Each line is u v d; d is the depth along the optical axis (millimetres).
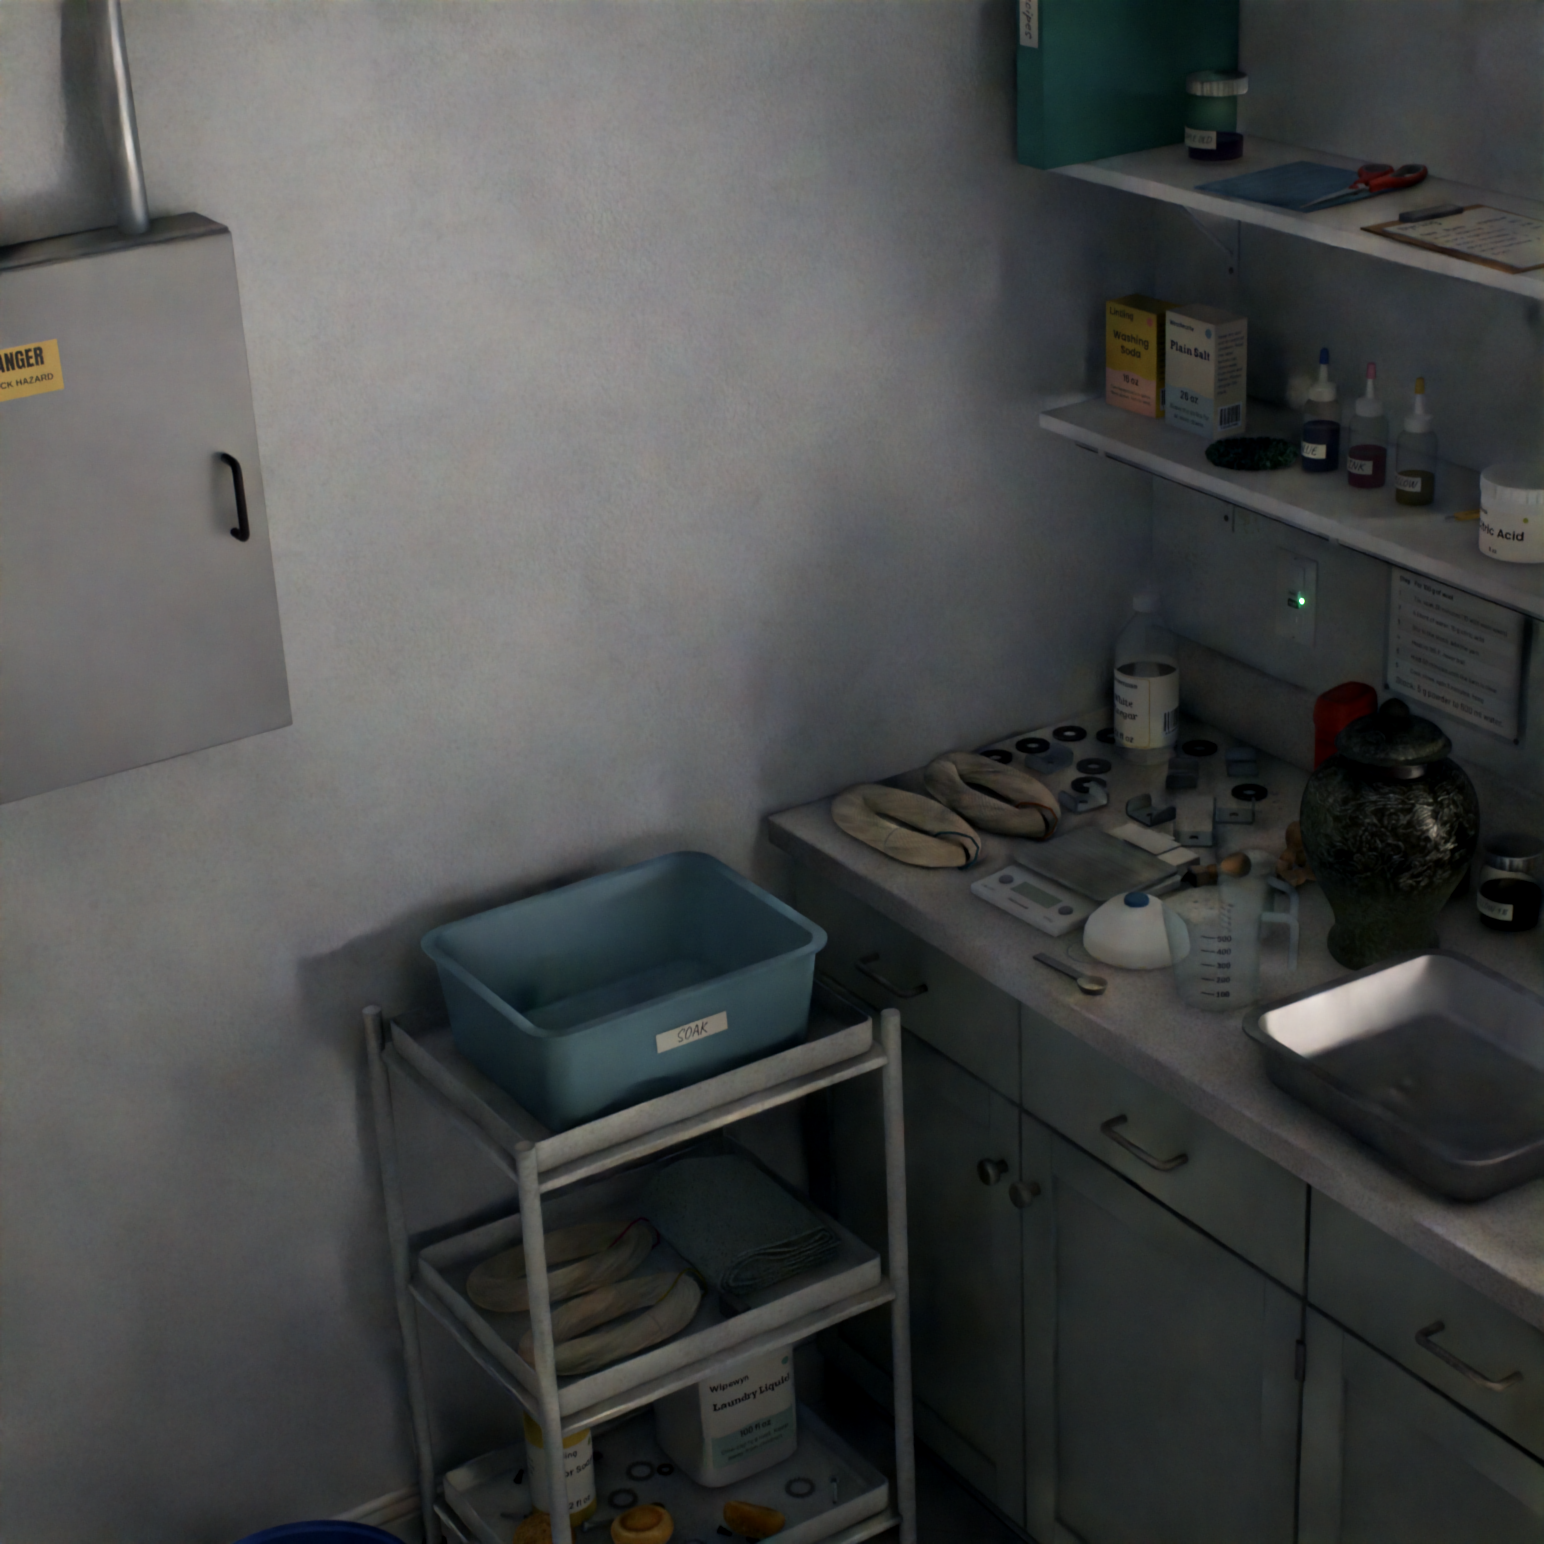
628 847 3504
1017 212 3511
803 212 3342
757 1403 3584
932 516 3593
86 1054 3191
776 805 3608
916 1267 3623
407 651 3246
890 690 3648
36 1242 3234
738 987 3191
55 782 2953
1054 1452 3442
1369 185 3135
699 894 3456
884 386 3487
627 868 3427
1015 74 3442
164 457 2902
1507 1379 2669
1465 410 3259
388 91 3013
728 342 3345
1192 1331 3133
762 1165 3612
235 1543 3361
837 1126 3703
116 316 2826
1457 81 3140
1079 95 3308
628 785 3474
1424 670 3421
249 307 3007
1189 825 3493
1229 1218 3008
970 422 3577
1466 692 3370
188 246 2843
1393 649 3457
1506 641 3292
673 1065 3185
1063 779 3630
